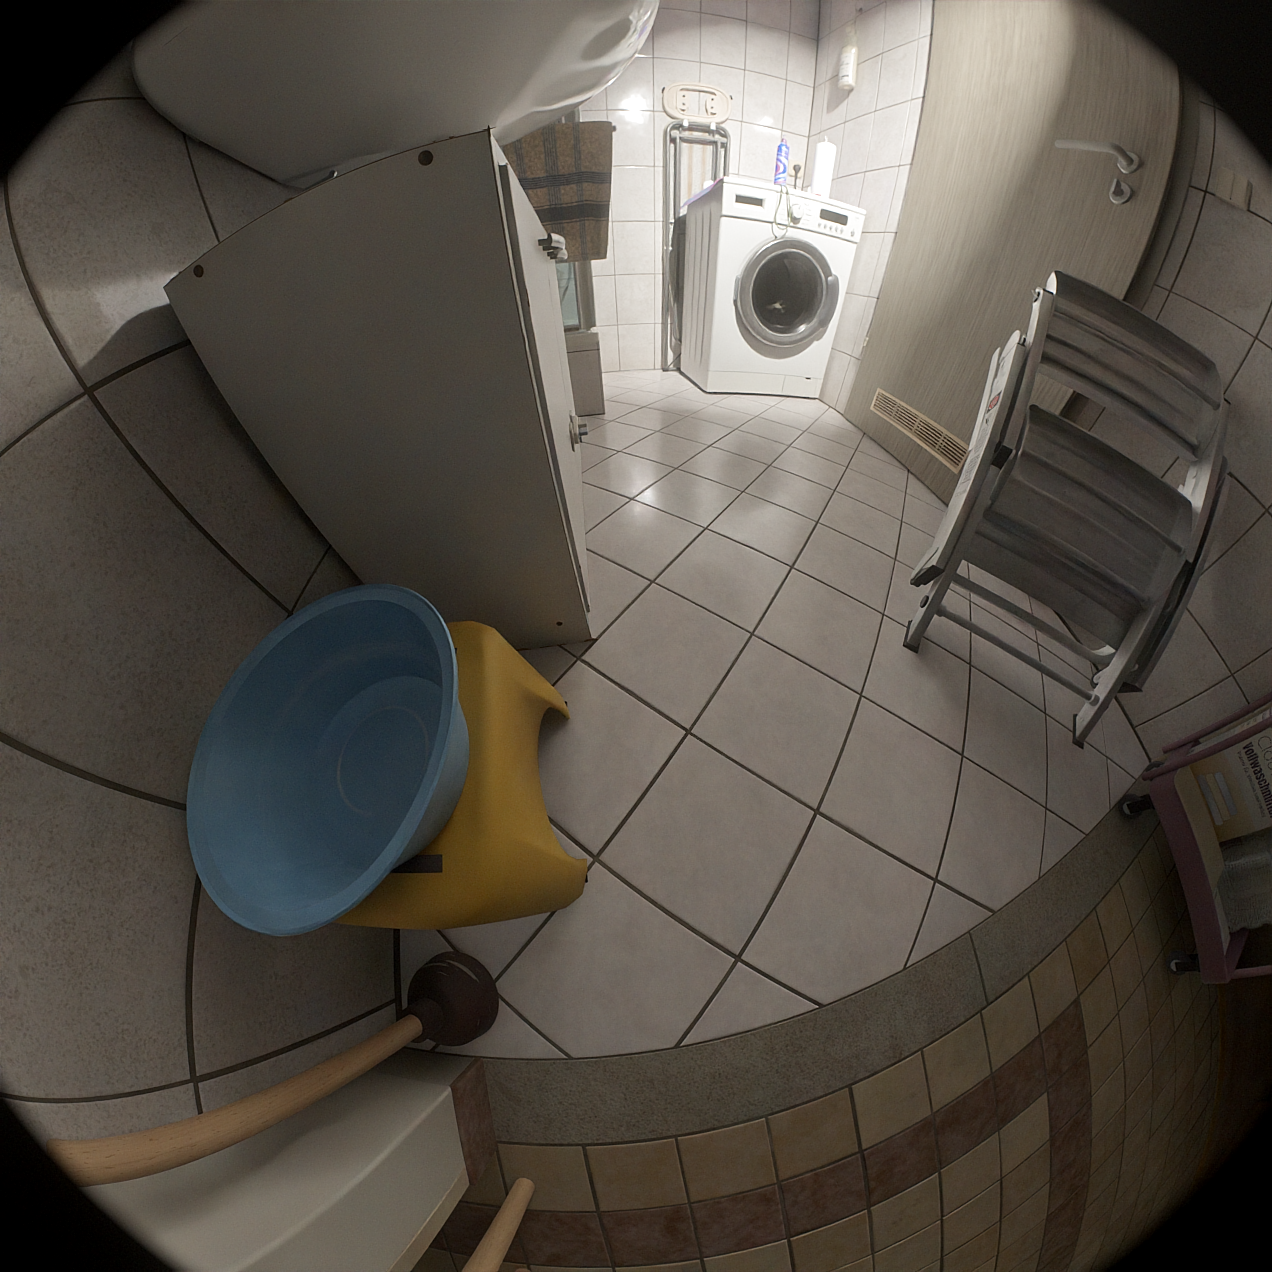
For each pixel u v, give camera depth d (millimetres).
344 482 243
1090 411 353
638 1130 170
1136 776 307
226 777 133
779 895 321
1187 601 201
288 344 138
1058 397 384
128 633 97
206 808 110
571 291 1202
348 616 204
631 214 937
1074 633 512
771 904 317
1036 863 283
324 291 122
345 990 184
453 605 412
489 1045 222
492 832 190
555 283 435
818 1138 144
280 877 117
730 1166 135
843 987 250
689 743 436
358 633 214
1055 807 322
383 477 252
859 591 591
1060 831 299
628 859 353
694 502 758
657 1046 230
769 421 1106
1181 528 199
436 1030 186
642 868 347
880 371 911
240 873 100
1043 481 349
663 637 536
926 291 599
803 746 426
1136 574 278
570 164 358
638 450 933
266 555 221
